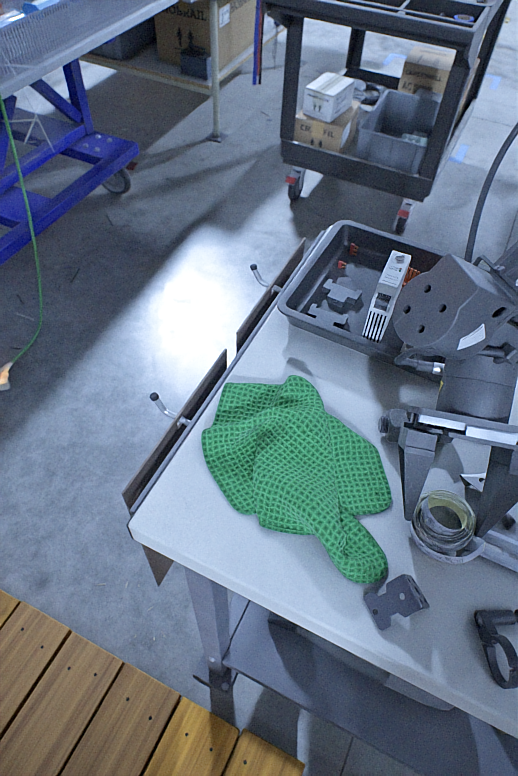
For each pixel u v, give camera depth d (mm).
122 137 2662
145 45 2738
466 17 1567
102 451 1557
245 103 2932
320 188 2443
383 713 1004
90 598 1303
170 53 2590
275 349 651
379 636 454
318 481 518
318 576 483
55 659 1112
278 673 1039
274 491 509
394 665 447
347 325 675
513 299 418
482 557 499
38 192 2347
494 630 442
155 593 1316
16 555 1362
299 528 505
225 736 1040
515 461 435
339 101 2055
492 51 2264
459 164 2614
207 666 1187
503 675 439
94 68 3139
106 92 2956
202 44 2493
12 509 1438
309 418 544
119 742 1028
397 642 451
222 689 1188
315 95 2034
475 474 527
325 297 705
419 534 498
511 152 2704
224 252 2136
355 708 1007
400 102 2241
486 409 441
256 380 620
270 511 511
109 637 1251
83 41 1698
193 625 1274
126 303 1938
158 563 748
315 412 552
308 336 666
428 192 2042
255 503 515
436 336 397
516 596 478
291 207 2343
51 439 1576
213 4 2224
